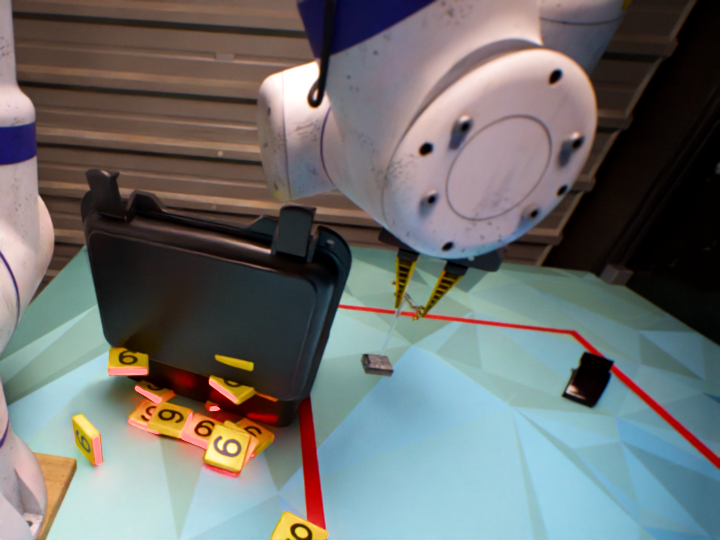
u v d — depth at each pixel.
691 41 1.107
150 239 0.422
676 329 0.906
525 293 1.009
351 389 0.674
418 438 0.594
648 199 1.007
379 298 0.941
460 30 0.199
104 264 0.465
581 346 0.825
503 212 0.238
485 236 0.246
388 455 0.565
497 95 0.206
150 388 0.621
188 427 0.567
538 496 0.525
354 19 0.208
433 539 0.468
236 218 1.447
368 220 1.379
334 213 1.385
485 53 0.203
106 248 0.448
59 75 1.259
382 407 0.643
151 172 1.399
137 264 0.446
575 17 0.289
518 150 0.220
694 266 0.925
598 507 0.517
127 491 0.495
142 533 0.453
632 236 1.050
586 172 1.248
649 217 1.026
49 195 1.466
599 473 0.561
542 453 0.585
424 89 0.213
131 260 0.446
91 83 1.260
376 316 0.873
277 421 0.577
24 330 0.754
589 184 1.248
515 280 1.069
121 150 1.359
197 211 1.445
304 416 0.616
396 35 0.205
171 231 0.414
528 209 0.235
